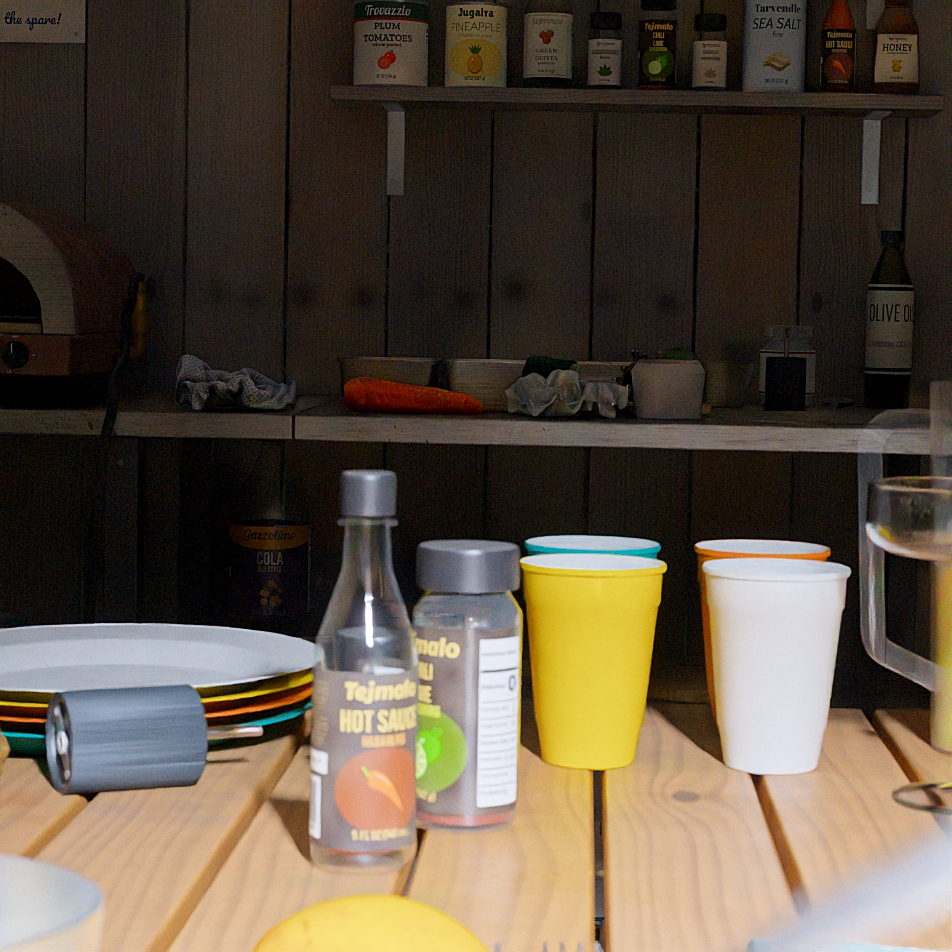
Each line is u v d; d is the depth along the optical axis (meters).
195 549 3.208
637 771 1.252
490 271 3.270
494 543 1.116
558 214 3.243
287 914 0.945
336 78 3.245
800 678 1.240
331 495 3.287
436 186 3.248
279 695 1.321
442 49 3.234
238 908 0.953
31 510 3.308
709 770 1.259
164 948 0.926
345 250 3.261
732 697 1.252
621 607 1.238
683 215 3.236
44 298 2.734
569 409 2.679
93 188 3.270
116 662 1.413
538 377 2.757
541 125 3.235
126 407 2.750
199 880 1.009
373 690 1.000
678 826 1.121
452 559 1.085
